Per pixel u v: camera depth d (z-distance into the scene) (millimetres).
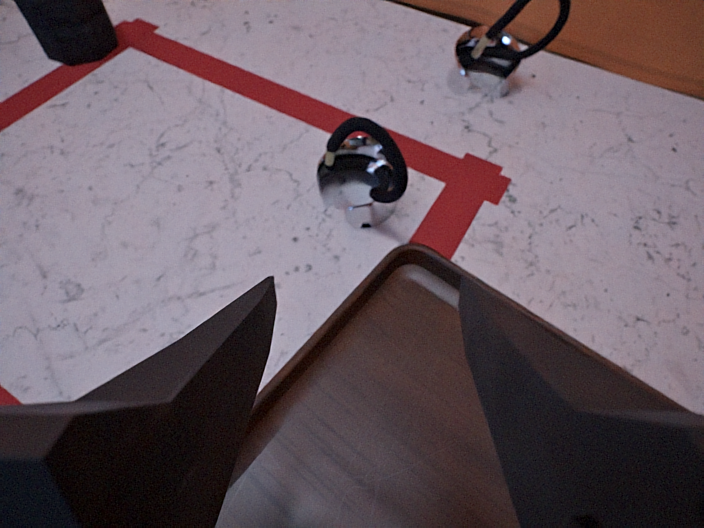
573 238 246
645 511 56
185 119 295
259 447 180
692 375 205
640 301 225
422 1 372
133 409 64
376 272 211
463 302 121
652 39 302
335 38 349
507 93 315
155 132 288
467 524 167
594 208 258
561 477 75
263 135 288
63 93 307
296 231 246
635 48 311
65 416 53
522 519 91
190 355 87
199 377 83
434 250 219
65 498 52
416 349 205
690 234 249
